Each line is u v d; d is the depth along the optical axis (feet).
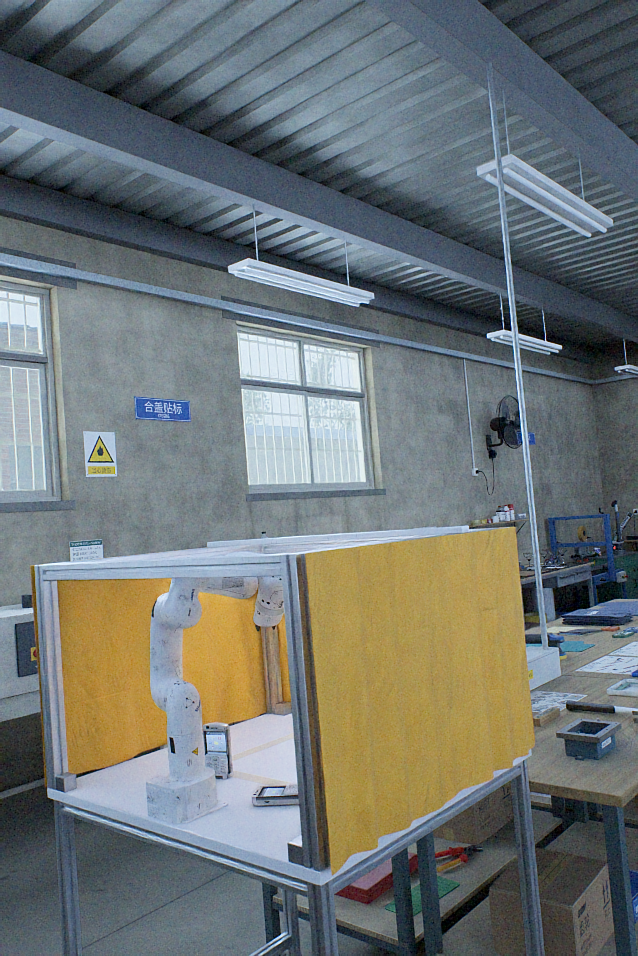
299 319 22.391
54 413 16.772
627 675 10.726
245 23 11.591
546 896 7.396
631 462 37.922
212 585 5.961
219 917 10.266
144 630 7.549
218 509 19.607
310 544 8.177
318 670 4.634
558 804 10.836
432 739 5.449
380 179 17.361
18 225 16.225
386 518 24.939
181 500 18.746
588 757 7.415
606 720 8.646
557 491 34.867
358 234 18.214
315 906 4.691
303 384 23.087
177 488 18.691
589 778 6.896
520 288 24.501
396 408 25.979
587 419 38.323
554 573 27.918
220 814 5.659
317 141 15.387
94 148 13.098
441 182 17.886
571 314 27.525
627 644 12.957
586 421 38.202
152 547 17.970
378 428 25.099
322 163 16.555
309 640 4.751
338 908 8.809
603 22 12.261
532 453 33.347
